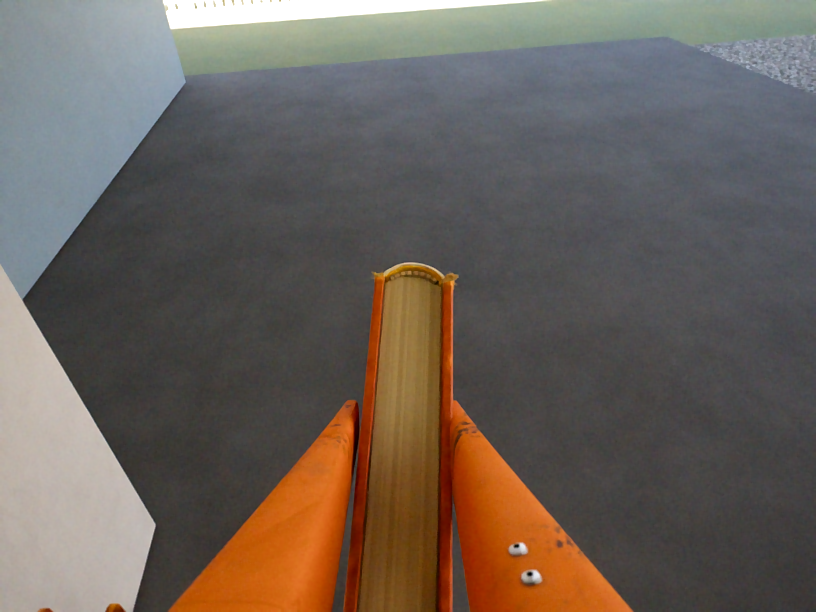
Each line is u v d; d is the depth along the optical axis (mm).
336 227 2274
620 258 1984
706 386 1465
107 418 1477
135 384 1578
